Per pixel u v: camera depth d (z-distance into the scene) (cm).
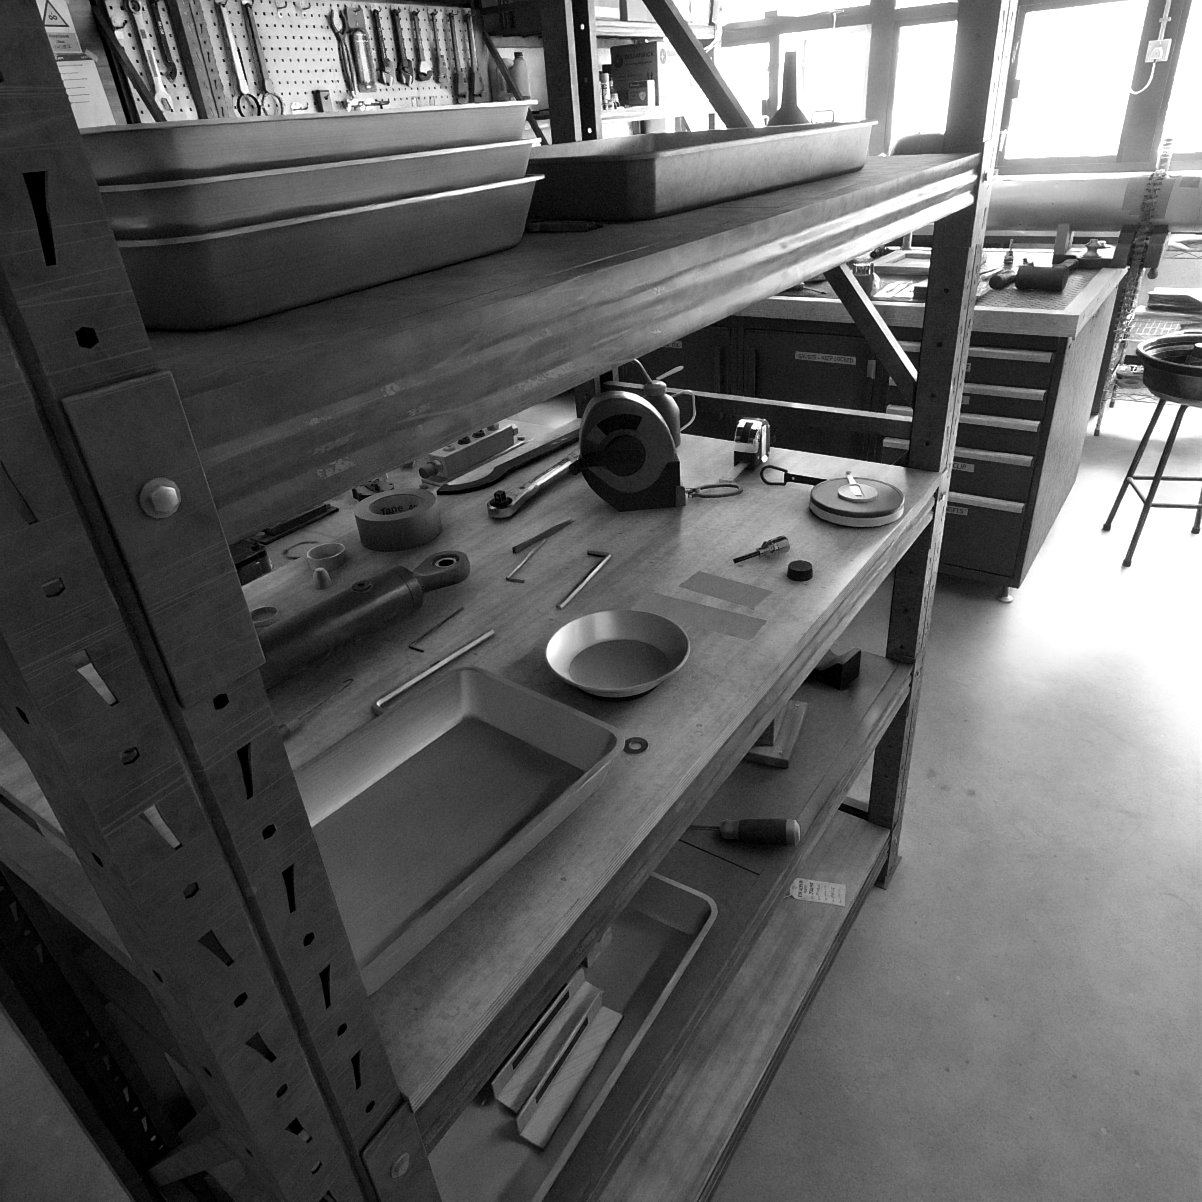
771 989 141.4
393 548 120.8
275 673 90.9
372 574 115.3
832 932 150.1
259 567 122.2
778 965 145.2
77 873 62.5
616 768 77.9
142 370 30.0
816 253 75.6
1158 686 228.6
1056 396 232.8
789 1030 137.2
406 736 81.2
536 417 470.5
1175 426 264.6
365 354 37.7
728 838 116.6
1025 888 174.8
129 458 30.0
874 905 173.8
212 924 38.1
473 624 101.9
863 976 160.0
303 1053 44.9
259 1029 41.9
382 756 79.3
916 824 192.0
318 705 88.6
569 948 67.1
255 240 41.5
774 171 82.4
